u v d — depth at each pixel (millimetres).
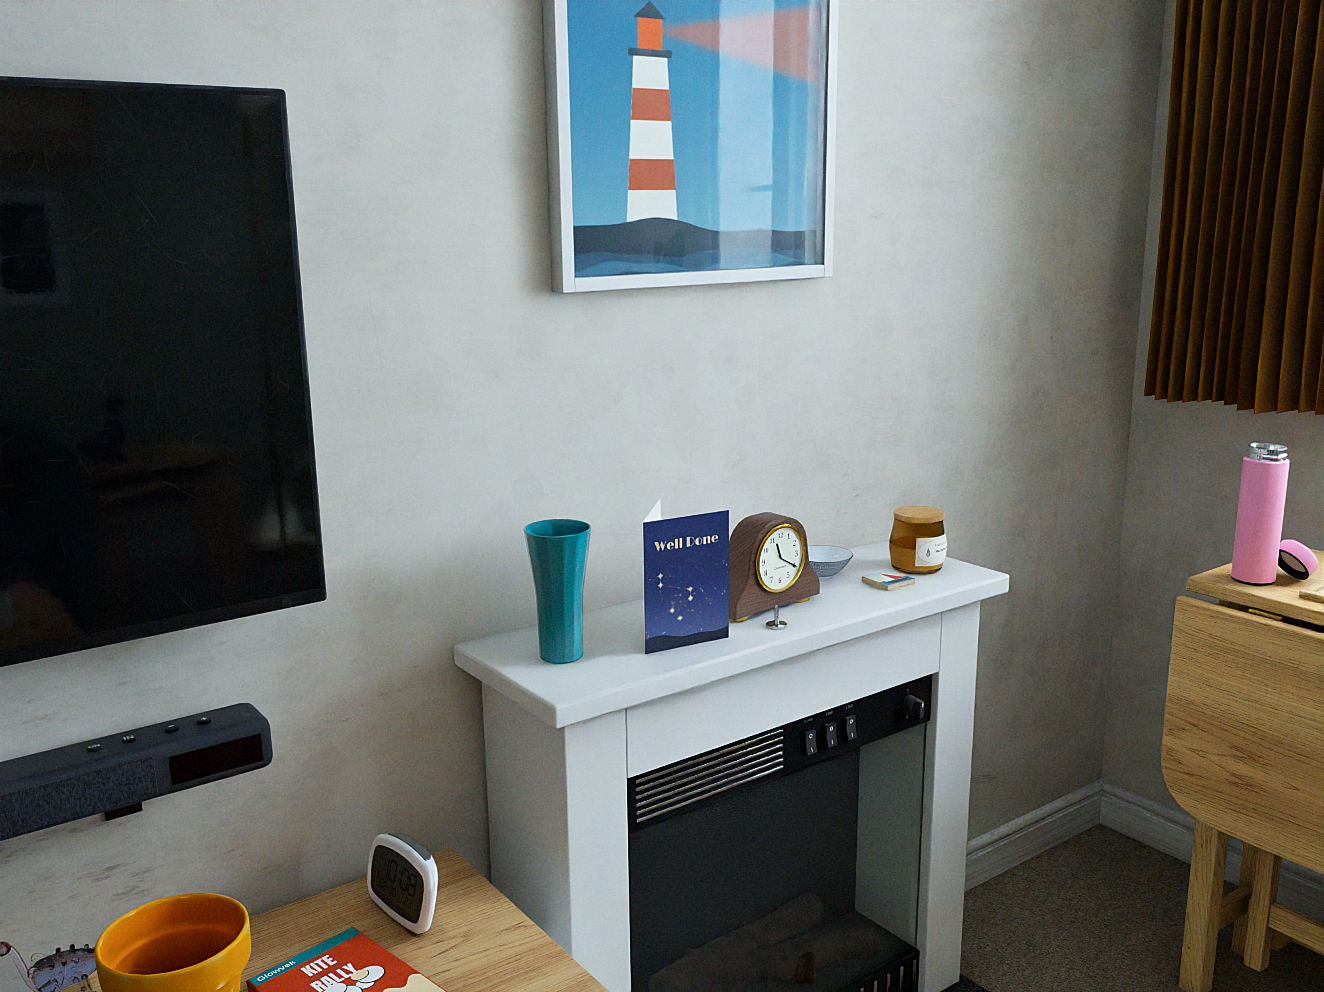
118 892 1385
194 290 1239
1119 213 2273
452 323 1500
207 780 1326
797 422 1881
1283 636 1749
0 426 1157
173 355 1238
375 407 1461
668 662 1511
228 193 1241
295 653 1459
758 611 1661
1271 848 1814
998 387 2157
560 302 1587
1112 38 2163
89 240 1172
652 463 1727
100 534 1229
